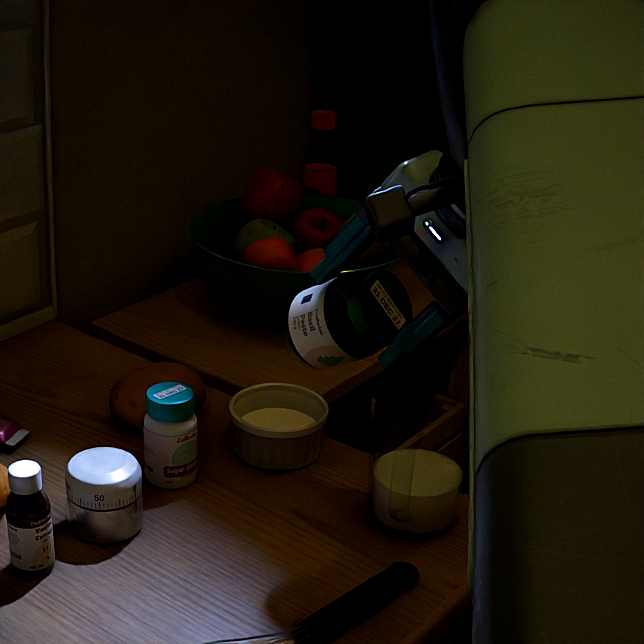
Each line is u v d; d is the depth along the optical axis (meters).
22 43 1.112
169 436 0.941
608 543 0.201
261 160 1.513
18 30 1.107
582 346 0.229
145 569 0.860
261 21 1.426
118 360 1.182
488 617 0.202
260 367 1.208
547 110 0.272
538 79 0.279
